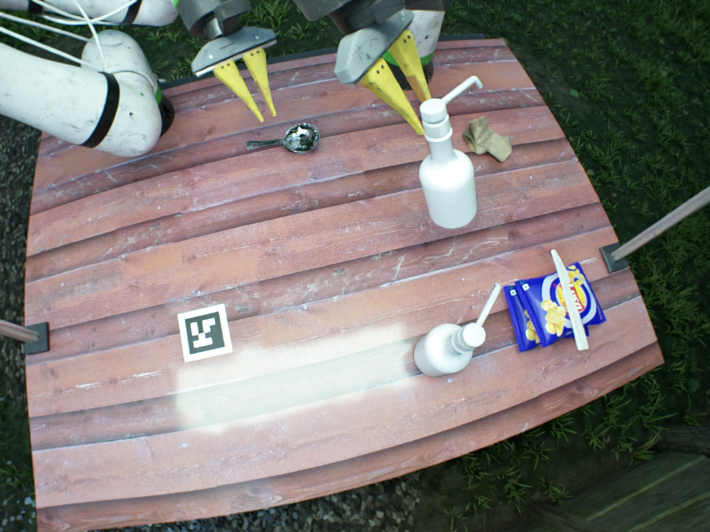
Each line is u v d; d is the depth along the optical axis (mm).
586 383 668
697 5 2275
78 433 605
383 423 641
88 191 781
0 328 543
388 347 687
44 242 735
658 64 2069
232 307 703
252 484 597
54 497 558
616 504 957
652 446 1235
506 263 750
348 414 645
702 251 1551
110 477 582
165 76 1813
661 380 1343
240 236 752
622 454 1239
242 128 844
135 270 721
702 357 1378
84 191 780
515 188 812
